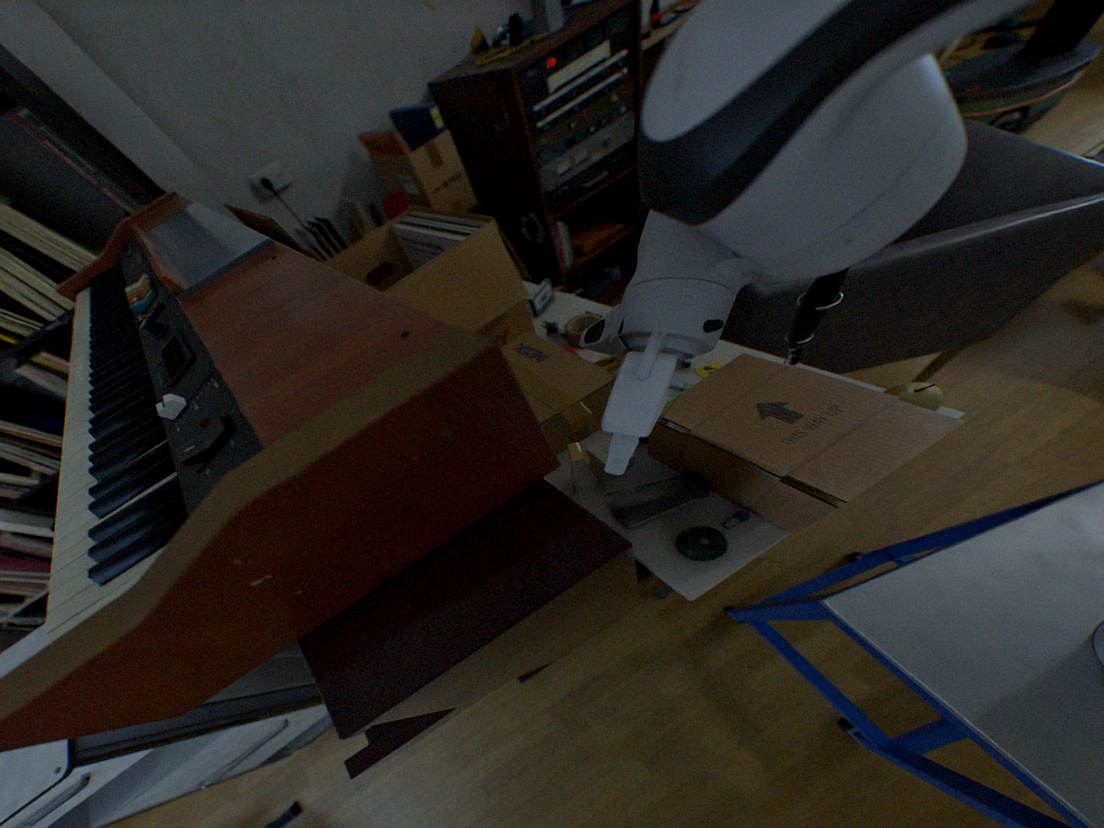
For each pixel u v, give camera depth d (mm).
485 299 738
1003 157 814
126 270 676
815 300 462
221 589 197
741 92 137
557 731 1110
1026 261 772
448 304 711
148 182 1192
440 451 205
